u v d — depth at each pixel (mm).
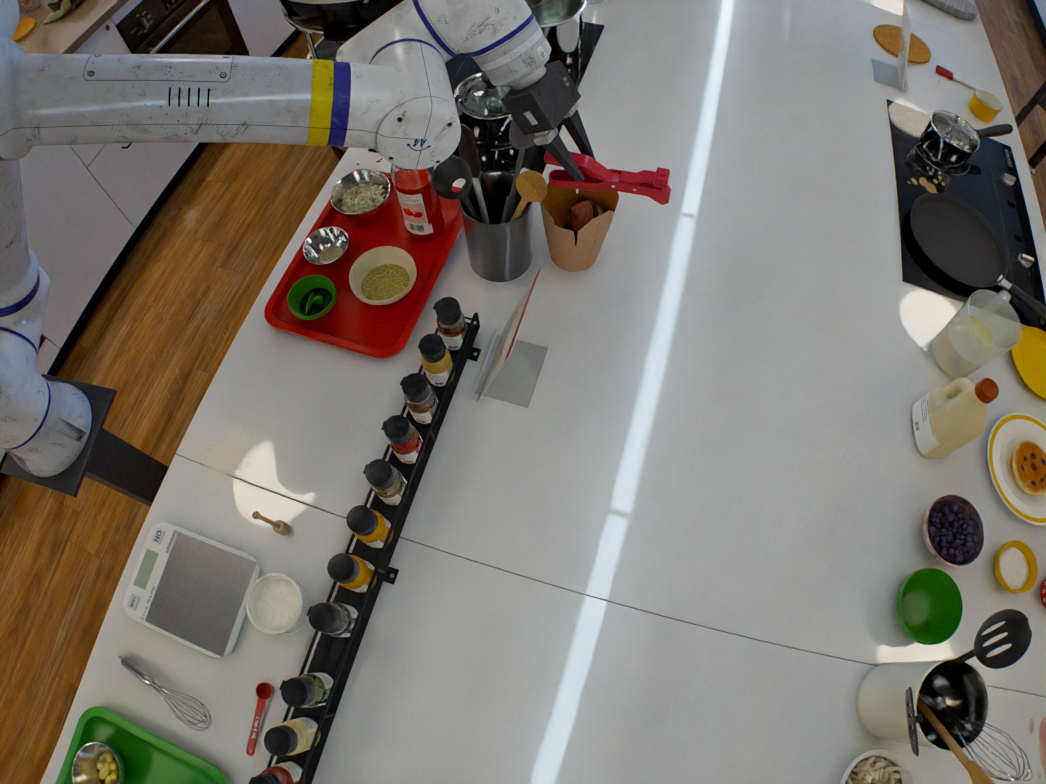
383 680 804
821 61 1387
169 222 2404
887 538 875
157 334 2158
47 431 937
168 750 730
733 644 818
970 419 811
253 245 2327
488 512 909
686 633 827
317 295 1056
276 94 561
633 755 757
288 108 572
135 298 2236
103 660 801
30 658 1628
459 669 812
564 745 765
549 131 794
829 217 1150
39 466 956
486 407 981
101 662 799
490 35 680
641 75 1338
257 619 807
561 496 918
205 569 852
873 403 974
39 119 472
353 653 807
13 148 482
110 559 1787
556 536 892
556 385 996
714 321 1045
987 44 1492
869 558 863
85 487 1894
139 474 1262
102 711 748
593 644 824
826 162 1219
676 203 1161
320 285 1059
